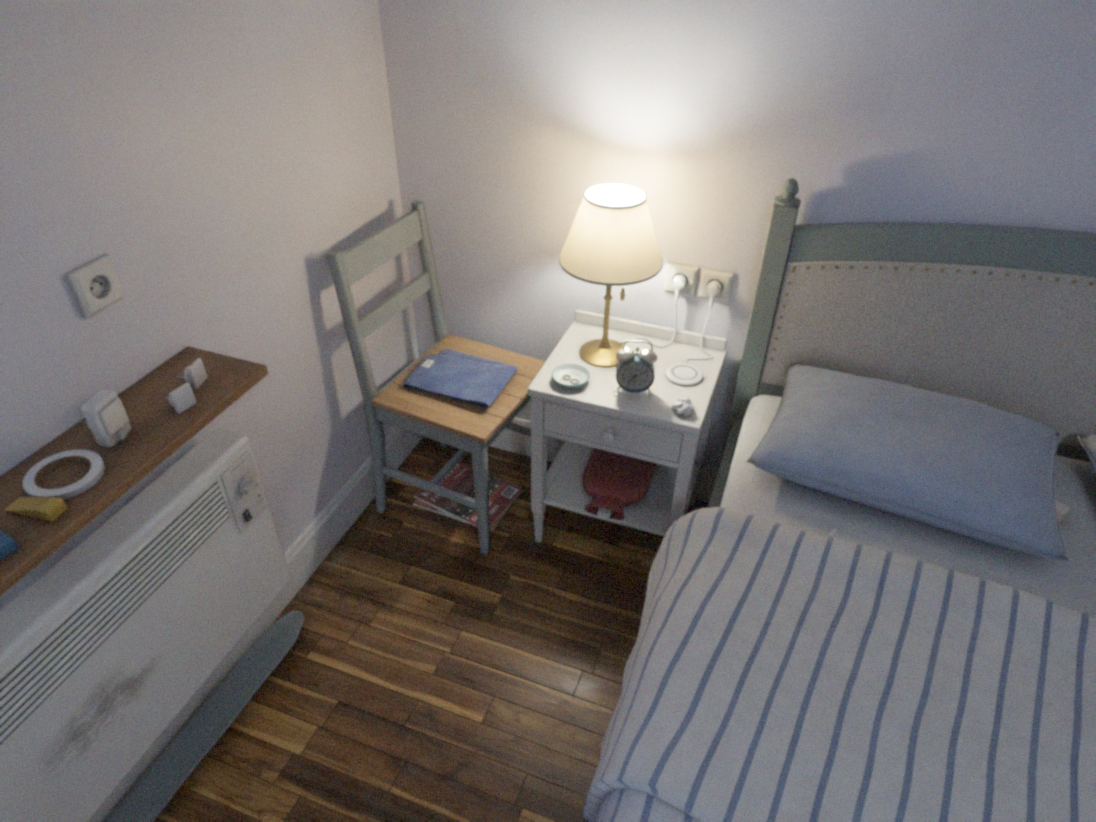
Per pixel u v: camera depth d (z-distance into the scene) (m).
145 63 1.264
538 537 2.190
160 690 1.479
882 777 1.077
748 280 1.894
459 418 1.942
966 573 1.441
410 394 2.023
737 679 1.198
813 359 1.868
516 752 1.702
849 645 1.251
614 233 1.677
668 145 1.772
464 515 2.275
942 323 1.704
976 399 1.778
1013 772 1.086
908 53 1.501
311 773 1.660
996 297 1.630
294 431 1.898
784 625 1.281
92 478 1.165
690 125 1.729
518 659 1.893
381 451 2.134
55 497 1.136
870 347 1.797
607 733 1.384
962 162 1.577
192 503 1.437
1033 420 1.659
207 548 1.513
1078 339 1.621
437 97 1.912
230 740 1.719
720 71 1.641
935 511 1.475
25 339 1.174
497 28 1.760
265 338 1.710
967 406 1.640
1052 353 1.656
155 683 1.461
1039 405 1.733
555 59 1.752
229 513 1.552
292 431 1.889
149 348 1.405
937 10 1.446
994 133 1.527
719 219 1.831
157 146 1.322
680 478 1.856
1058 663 1.230
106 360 1.322
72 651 1.251
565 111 1.814
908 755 1.103
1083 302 1.575
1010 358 1.695
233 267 1.563
